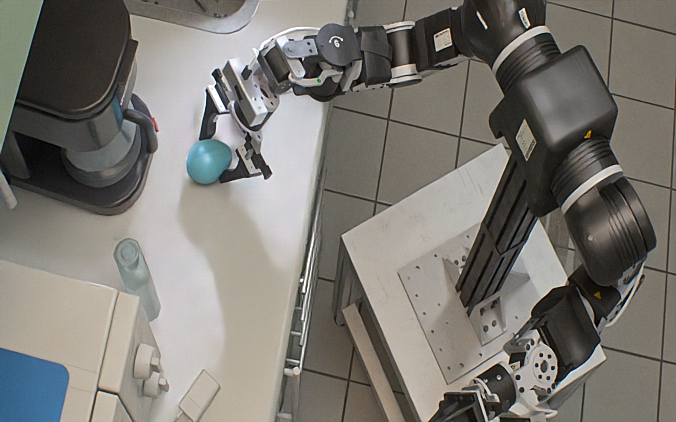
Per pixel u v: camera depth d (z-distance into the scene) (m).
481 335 2.035
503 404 1.372
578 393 2.522
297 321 2.553
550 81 1.384
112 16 1.419
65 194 1.631
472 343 2.053
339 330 2.550
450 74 2.783
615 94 2.787
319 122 1.730
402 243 2.124
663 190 2.701
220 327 1.613
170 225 1.663
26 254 1.638
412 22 1.645
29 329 1.324
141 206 1.671
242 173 1.624
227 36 1.774
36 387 1.298
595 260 1.355
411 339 2.061
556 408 2.401
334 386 2.505
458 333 2.058
